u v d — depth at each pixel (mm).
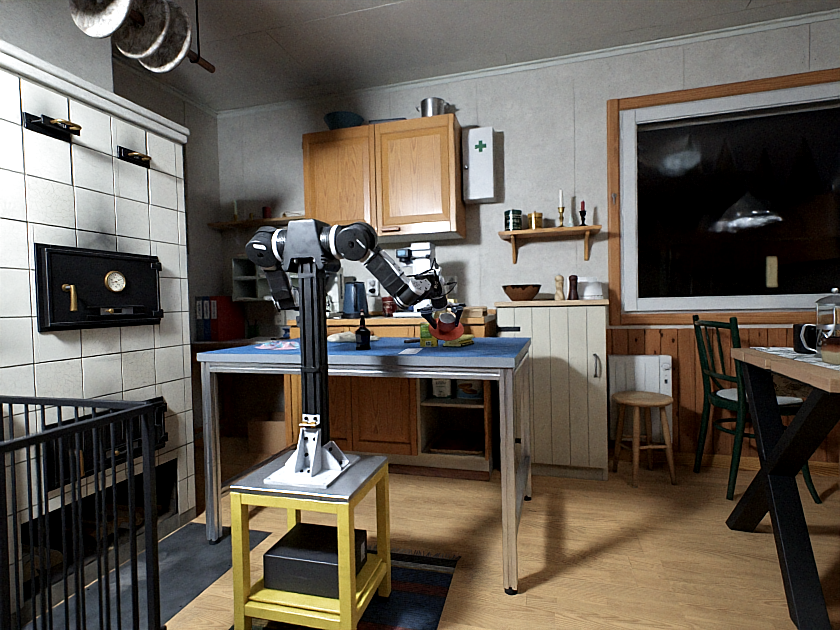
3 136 1394
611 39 2572
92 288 1626
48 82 1500
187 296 2078
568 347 2428
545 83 2781
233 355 1795
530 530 1924
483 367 1509
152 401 1882
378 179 2757
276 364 1749
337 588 1268
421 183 2685
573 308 2410
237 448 3128
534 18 2362
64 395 1551
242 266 3252
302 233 1327
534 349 2471
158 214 1932
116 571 1236
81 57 1919
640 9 2314
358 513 2116
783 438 1496
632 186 2647
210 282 3332
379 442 2578
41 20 1773
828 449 2439
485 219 2906
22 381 1430
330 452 1408
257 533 1952
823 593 1493
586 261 2749
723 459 2566
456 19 2353
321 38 2493
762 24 2450
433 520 2031
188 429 2072
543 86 2785
